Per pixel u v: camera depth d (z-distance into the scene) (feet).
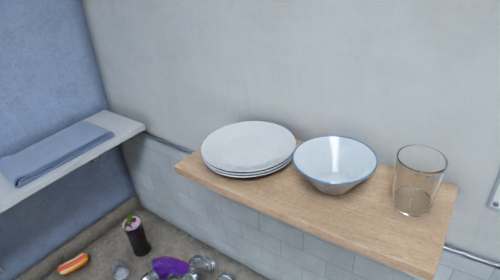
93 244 4.138
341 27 1.824
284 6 1.974
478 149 1.653
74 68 3.479
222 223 3.582
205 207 3.639
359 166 1.893
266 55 2.231
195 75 2.757
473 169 1.718
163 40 2.795
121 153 4.325
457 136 1.698
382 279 2.521
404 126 1.870
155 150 3.724
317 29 1.919
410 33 1.610
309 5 1.874
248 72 2.397
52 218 3.674
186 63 2.755
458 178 1.798
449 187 1.811
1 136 2.984
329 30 1.877
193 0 2.381
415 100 1.759
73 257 3.944
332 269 2.835
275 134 2.343
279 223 2.974
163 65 2.955
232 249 3.730
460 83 1.567
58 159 2.848
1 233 3.169
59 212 3.738
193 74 2.766
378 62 1.790
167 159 3.651
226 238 3.689
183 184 3.694
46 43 3.139
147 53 3.018
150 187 4.277
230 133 2.400
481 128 1.596
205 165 2.202
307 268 3.047
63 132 3.314
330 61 1.968
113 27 3.164
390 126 1.926
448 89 1.619
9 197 2.490
